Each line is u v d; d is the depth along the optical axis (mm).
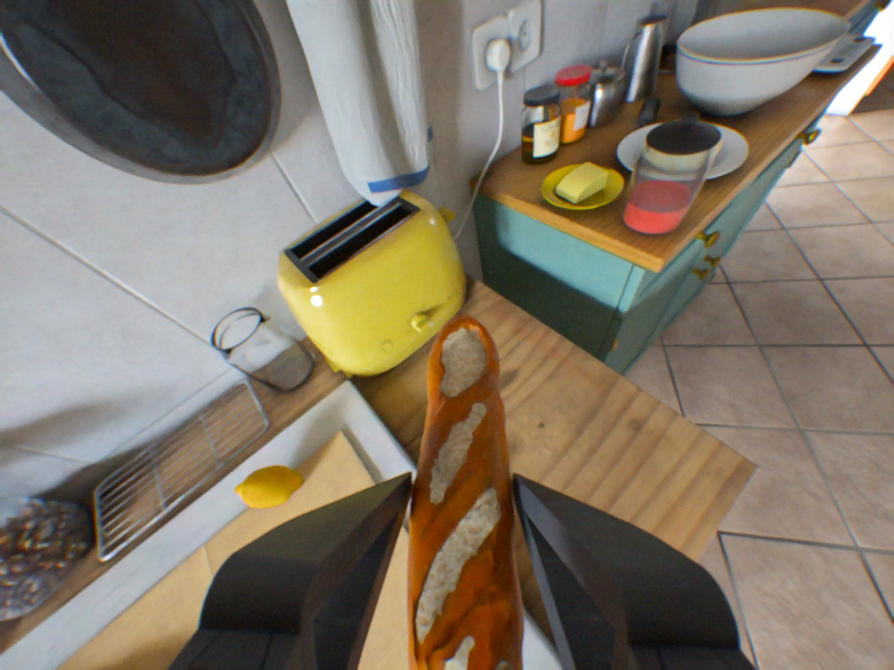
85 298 380
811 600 815
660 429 398
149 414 508
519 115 659
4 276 330
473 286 597
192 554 393
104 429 477
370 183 432
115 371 444
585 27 642
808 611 805
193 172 345
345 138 394
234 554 63
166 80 292
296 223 490
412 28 369
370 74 362
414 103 422
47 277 350
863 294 1238
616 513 358
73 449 465
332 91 357
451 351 159
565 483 385
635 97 703
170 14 272
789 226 1488
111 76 271
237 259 465
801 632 788
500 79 547
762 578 854
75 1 239
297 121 418
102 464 504
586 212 533
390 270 411
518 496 122
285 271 410
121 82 277
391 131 434
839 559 846
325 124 441
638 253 466
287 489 383
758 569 865
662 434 394
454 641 93
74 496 504
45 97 257
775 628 800
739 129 580
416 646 95
